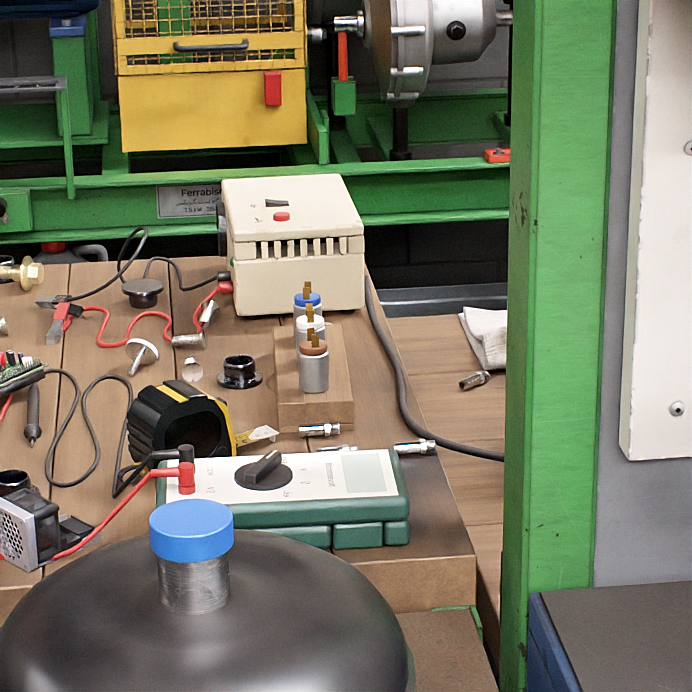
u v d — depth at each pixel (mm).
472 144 3751
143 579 1024
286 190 1724
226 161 3702
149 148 3155
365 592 1017
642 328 1096
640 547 1195
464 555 1226
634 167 1074
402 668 991
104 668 935
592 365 1136
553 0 1045
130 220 3050
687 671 1085
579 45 1057
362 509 1223
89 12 3401
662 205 1067
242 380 1503
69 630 970
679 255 1081
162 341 1604
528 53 1073
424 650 1149
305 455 1289
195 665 934
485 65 3690
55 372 1541
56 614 986
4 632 997
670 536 1194
